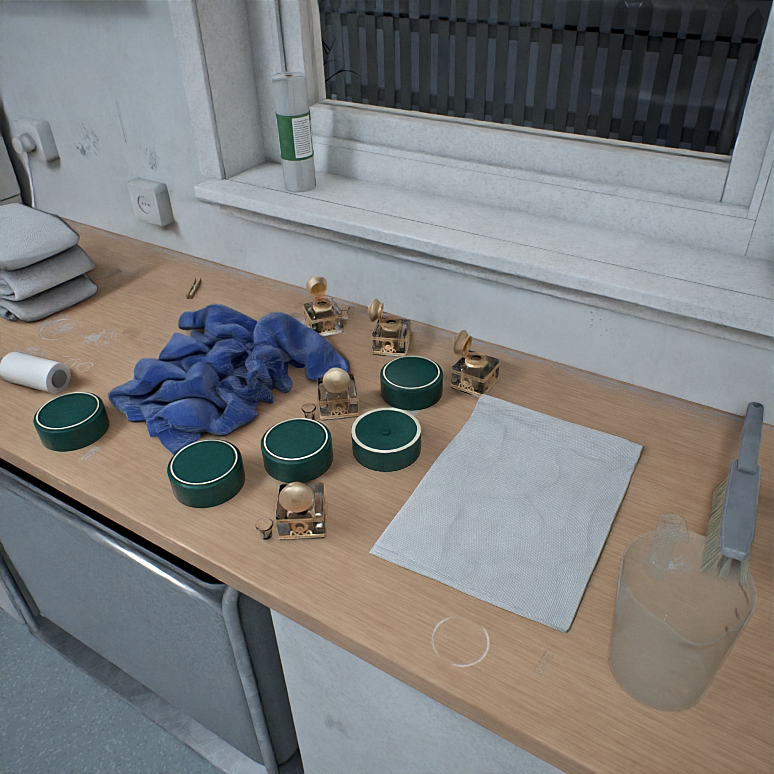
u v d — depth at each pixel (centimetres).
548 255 107.7
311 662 95.7
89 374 119.8
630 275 101.8
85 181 163.5
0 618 187.2
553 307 114.1
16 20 147.2
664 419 106.0
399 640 76.9
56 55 146.2
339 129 134.6
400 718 90.1
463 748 85.2
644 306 104.5
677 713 69.5
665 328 105.6
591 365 116.0
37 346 127.5
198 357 112.5
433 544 86.7
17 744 159.7
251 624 109.1
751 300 95.1
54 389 114.2
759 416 94.4
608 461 97.5
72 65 145.2
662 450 100.5
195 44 123.8
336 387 103.4
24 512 129.9
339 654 89.8
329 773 114.5
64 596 142.9
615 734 67.9
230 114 134.5
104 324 133.2
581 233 113.8
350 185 133.9
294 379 117.0
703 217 106.1
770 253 103.7
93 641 149.9
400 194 129.5
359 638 77.2
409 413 102.4
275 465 95.8
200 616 110.0
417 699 84.9
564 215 117.8
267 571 85.0
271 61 133.1
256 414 106.8
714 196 105.0
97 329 131.8
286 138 126.0
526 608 78.8
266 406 111.3
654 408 108.2
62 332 131.2
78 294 139.1
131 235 165.0
